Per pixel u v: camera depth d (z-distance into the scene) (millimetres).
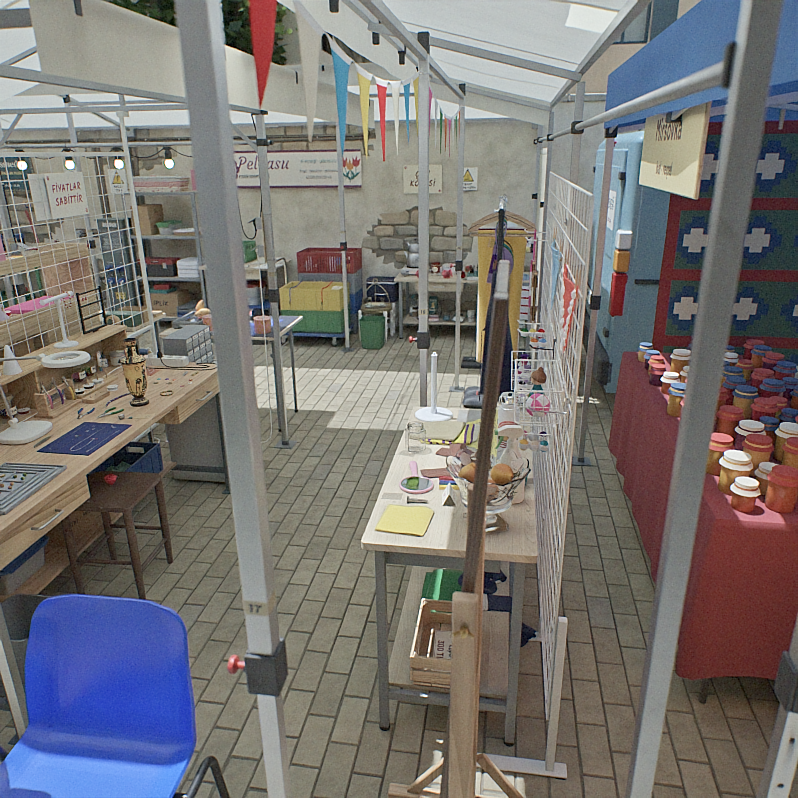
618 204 4192
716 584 2050
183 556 3176
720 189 741
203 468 3749
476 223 4324
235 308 873
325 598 2862
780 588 2025
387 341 6750
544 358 2876
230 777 2044
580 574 3000
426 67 2625
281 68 2446
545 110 4536
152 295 7289
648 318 4257
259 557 1008
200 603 2840
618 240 4134
